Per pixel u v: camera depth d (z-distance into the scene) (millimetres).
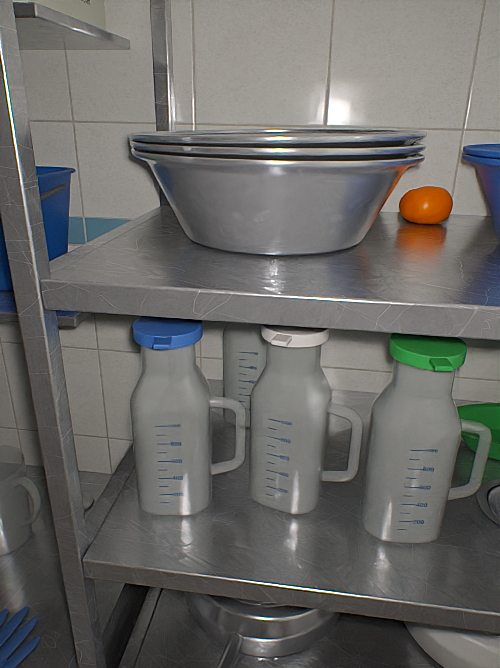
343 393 922
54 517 545
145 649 809
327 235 514
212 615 787
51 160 852
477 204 786
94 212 877
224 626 777
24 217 419
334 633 840
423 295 417
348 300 409
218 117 790
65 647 736
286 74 754
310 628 777
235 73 763
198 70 768
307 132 709
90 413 1042
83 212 879
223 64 761
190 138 445
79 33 620
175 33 754
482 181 570
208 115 791
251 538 599
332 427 819
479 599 528
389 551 585
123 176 846
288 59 746
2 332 996
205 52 758
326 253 543
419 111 748
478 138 751
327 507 650
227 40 748
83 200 871
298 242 510
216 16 738
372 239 611
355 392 926
